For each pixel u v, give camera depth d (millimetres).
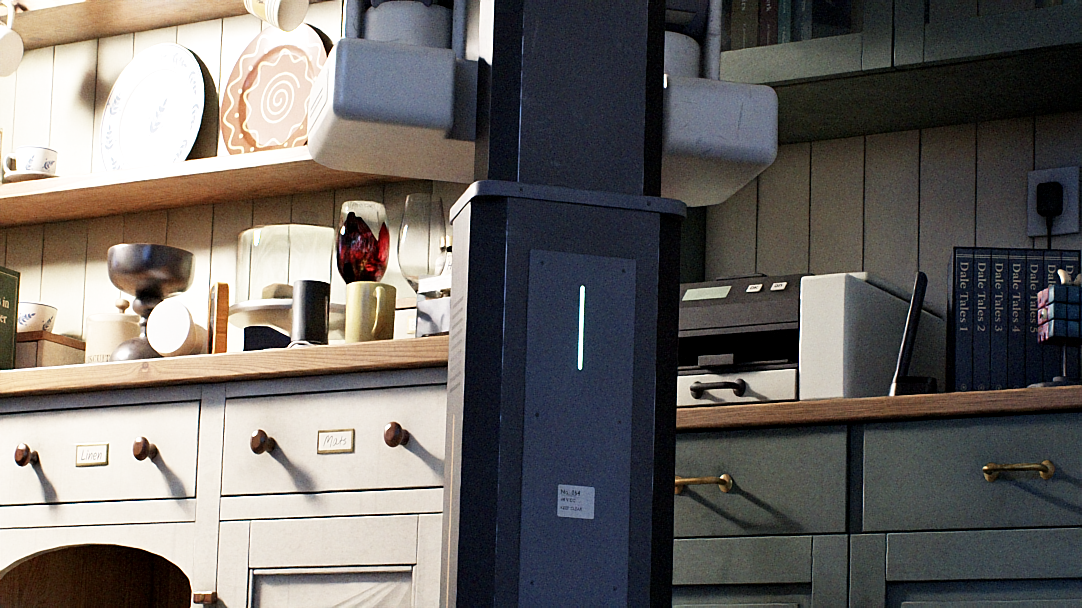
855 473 3780
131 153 5107
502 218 3326
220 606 4298
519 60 3377
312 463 4237
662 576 3330
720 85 3562
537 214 3331
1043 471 3606
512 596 3263
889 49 3950
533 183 3358
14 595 4663
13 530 4564
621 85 3400
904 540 3702
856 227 4287
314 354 4234
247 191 4904
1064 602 3569
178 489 4377
